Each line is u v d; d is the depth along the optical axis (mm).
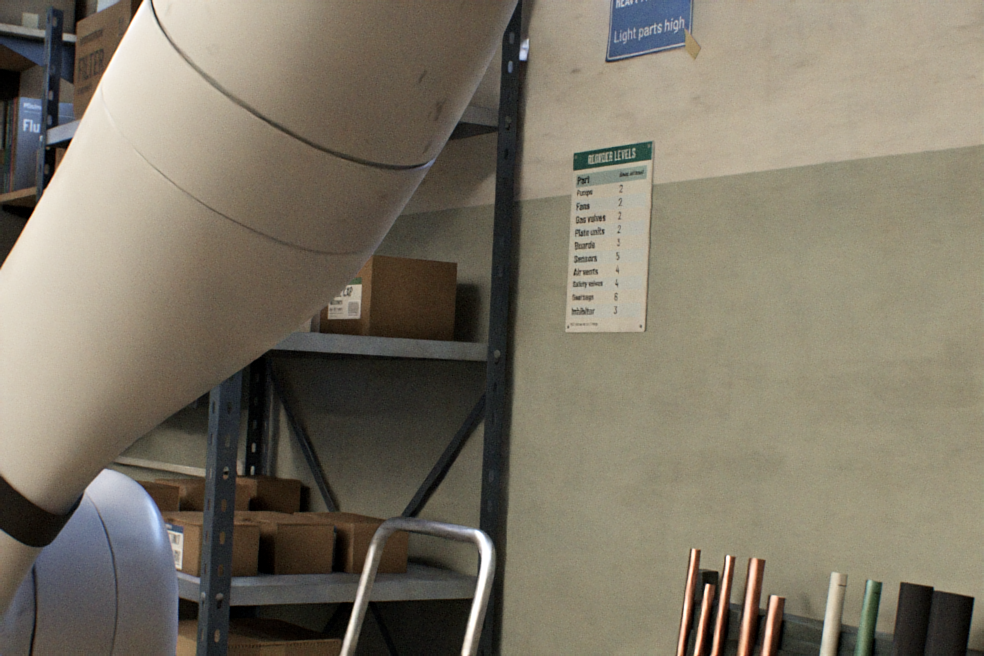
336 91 438
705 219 2517
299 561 2836
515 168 2952
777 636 2205
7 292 499
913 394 2157
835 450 2266
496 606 2924
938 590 2104
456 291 3091
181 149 450
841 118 2292
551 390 2823
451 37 439
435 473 3082
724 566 2307
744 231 2443
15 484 499
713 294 2492
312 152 447
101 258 469
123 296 470
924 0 2179
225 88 440
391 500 3245
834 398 2273
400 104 447
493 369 2890
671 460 2552
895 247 2197
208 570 2615
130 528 577
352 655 2636
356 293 2893
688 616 2355
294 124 442
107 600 560
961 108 2117
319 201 457
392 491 3244
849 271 2263
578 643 2721
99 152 466
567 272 2804
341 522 2923
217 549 2617
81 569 556
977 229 2085
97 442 491
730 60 2490
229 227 456
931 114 2158
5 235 4752
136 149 457
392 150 456
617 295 2679
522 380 2896
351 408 3400
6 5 4738
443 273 2938
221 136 445
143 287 468
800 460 2321
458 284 3087
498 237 2896
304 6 428
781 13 2404
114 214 464
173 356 478
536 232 2886
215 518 2615
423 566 3058
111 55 3211
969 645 2059
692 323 2529
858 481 2228
